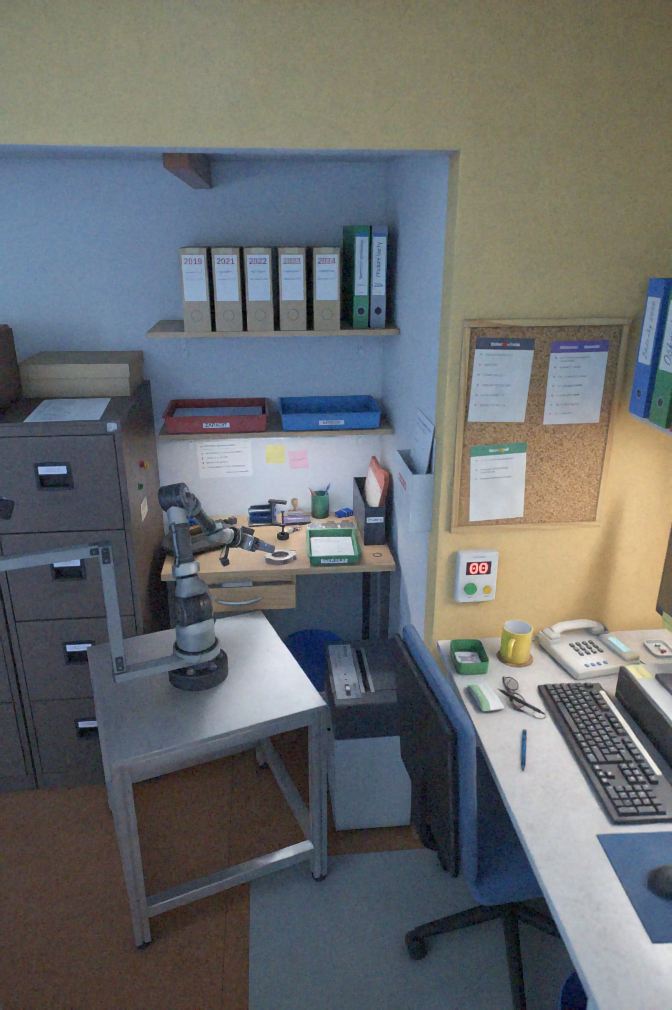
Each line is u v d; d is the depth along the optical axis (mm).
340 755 2184
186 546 1943
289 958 1908
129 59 1466
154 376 2650
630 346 1788
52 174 2381
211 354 2642
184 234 2485
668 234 1698
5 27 1428
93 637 2291
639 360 1703
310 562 2419
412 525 1987
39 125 1493
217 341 2627
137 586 2244
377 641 2447
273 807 2405
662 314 1612
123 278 2518
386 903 2061
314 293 2268
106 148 1561
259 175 2441
